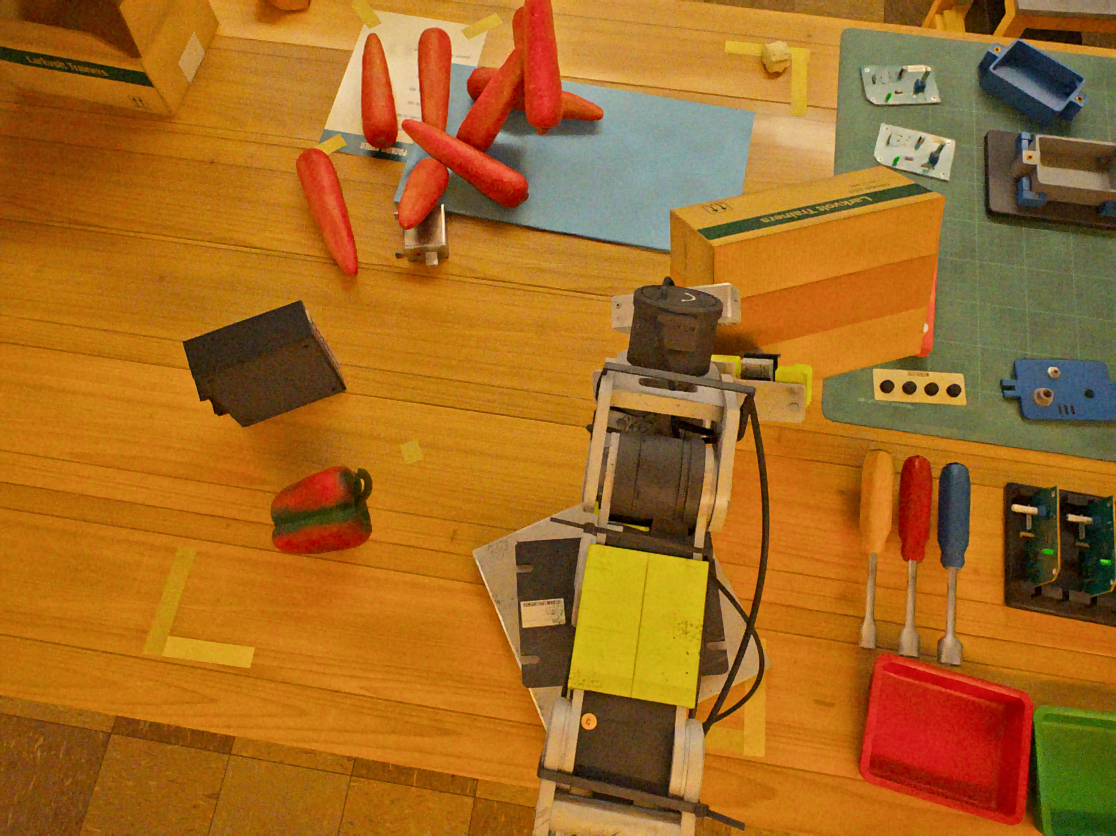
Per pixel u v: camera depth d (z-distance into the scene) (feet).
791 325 2.319
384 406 2.861
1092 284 2.992
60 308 3.005
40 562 2.684
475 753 2.473
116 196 3.171
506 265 3.050
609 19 3.452
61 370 2.920
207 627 2.608
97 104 3.324
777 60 3.295
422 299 3.004
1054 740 2.461
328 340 2.950
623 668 1.488
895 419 2.819
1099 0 5.286
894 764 2.442
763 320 2.283
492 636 2.590
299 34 3.440
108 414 2.860
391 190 3.168
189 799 5.138
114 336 2.964
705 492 1.581
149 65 3.084
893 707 2.497
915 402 2.840
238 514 2.733
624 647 1.501
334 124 3.276
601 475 1.622
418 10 3.479
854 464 2.773
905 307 2.401
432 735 2.491
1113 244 3.049
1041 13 5.292
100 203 3.160
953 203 3.116
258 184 3.183
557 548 2.596
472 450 2.803
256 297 3.013
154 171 3.209
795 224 2.192
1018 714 2.422
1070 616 2.567
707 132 3.231
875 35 3.401
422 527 2.712
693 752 1.428
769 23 3.437
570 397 2.866
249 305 3.002
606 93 3.302
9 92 3.349
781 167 3.188
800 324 2.326
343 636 2.594
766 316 2.279
